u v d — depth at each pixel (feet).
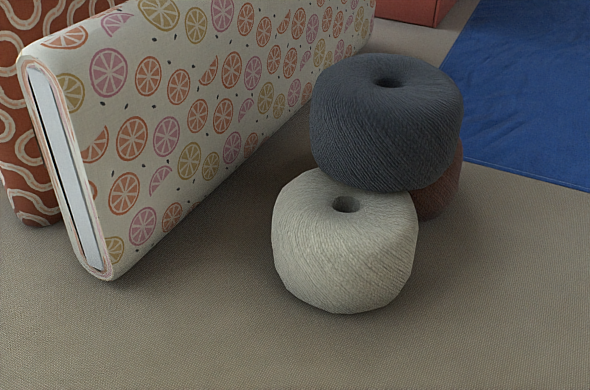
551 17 3.074
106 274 1.387
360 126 1.207
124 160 1.242
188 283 1.425
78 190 1.217
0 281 1.417
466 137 2.028
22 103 1.355
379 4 2.964
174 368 1.222
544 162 1.906
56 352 1.249
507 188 1.786
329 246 1.211
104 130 1.154
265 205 1.689
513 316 1.361
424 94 1.240
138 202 1.336
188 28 1.306
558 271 1.489
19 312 1.338
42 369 1.213
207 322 1.326
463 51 2.665
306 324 1.327
